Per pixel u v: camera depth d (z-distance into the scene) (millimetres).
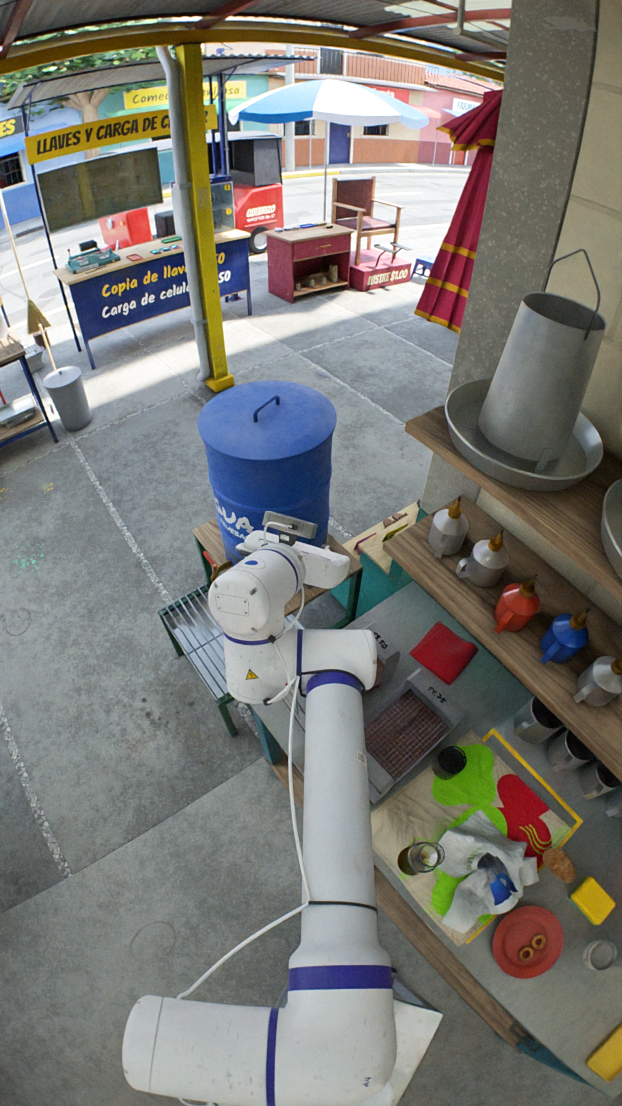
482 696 1250
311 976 379
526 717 1121
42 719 2029
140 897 1581
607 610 921
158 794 1855
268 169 5270
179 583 2543
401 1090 702
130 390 3758
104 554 2659
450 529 966
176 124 2126
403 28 1892
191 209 2633
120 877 1624
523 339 590
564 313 624
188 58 1810
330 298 5002
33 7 905
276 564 746
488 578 939
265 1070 289
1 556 2637
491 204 683
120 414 3537
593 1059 617
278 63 2847
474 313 848
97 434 3378
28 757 1908
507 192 646
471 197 1071
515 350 612
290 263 4526
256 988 1384
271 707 1229
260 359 4057
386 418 3509
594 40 351
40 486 3024
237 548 880
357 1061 300
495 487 691
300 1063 296
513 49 453
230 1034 321
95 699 2111
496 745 1162
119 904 1554
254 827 1789
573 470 713
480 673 1294
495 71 2814
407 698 1222
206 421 1278
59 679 2164
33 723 2013
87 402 3381
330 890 459
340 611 2452
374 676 745
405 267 5255
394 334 4443
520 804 1061
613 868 937
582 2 303
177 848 1718
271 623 721
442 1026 1273
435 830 1030
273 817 1817
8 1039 1086
